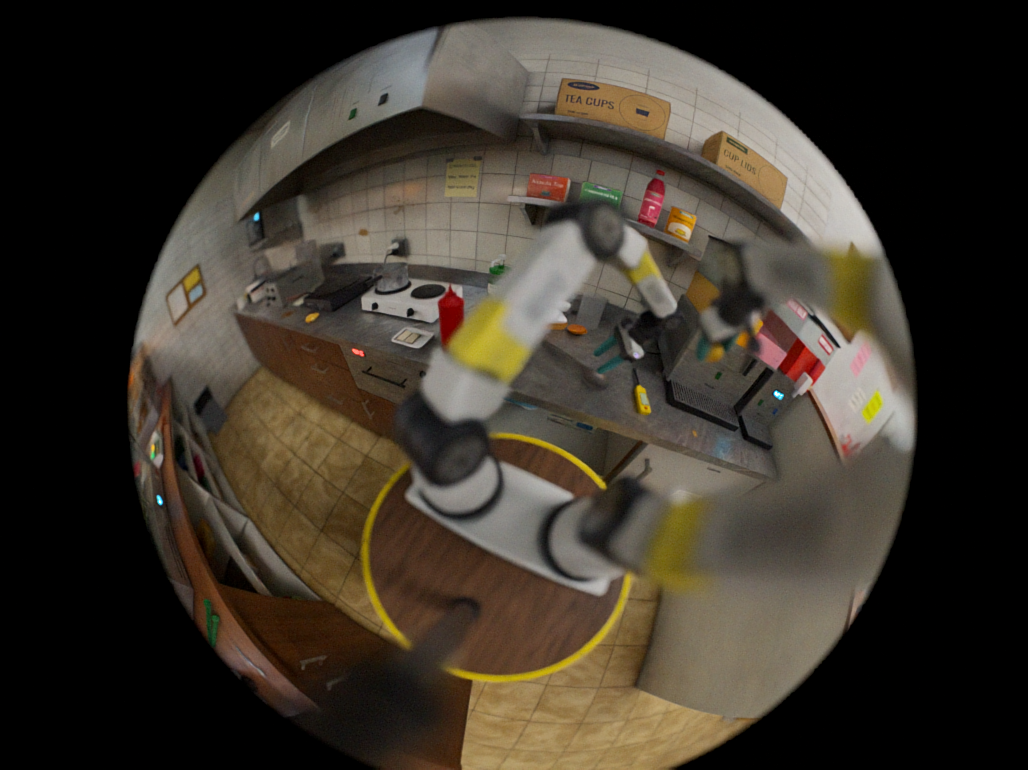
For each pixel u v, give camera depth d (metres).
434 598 0.340
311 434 1.405
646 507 0.222
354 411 1.326
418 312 0.859
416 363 0.750
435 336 0.834
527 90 0.339
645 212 0.577
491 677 0.244
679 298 0.877
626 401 0.739
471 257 1.043
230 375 1.294
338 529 1.052
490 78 0.202
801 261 0.073
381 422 1.277
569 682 0.667
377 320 0.879
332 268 1.246
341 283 0.948
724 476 0.724
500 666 0.263
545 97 0.363
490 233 0.929
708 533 0.121
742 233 0.528
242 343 1.372
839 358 0.521
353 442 1.444
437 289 0.921
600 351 0.722
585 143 0.518
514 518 0.427
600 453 1.098
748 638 0.299
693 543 0.131
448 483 0.328
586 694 0.599
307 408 1.540
